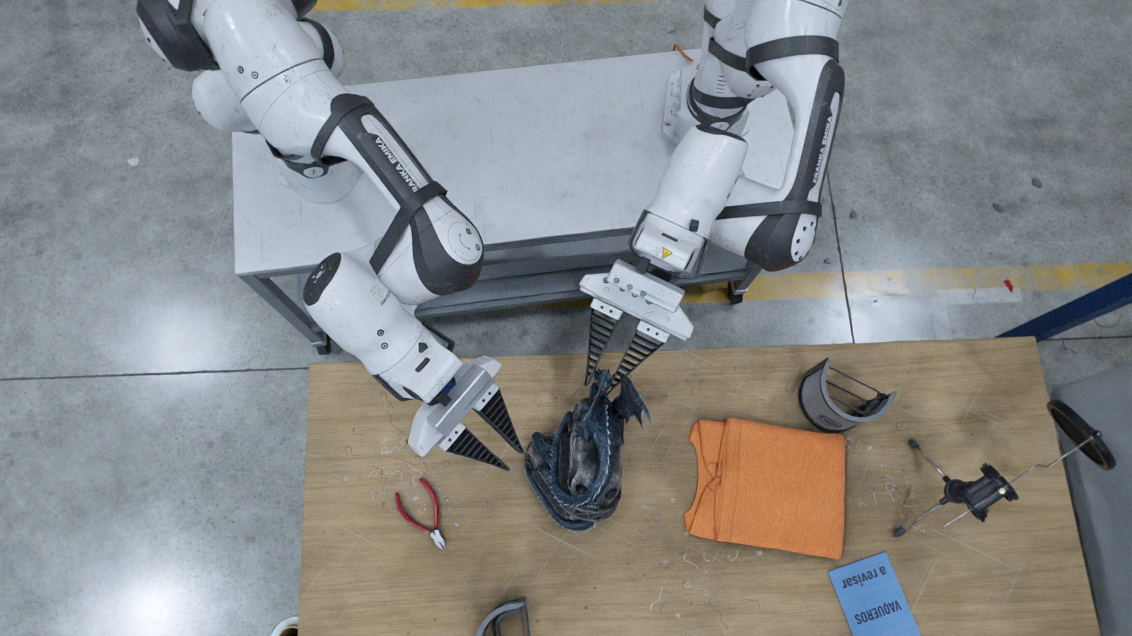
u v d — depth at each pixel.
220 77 1.202
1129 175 2.315
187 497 2.007
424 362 0.895
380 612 1.225
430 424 0.911
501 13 2.432
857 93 2.376
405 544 1.254
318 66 0.878
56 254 2.184
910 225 2.257
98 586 1.943
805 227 0.932
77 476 2.016
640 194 1.585
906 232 2.250
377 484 1.279
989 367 1.354
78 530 1.979
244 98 0.867
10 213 2.216
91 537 1.975
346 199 1.570
